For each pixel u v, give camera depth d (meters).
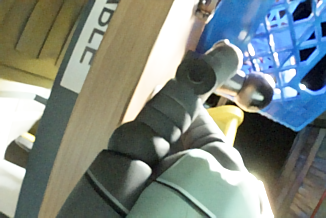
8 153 1.088
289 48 0.297
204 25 0.335
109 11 0.151
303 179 4.053
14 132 1.079
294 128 0.421
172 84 0.072
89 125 0.114
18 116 1.064
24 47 0.414
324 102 0.346
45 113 0.159
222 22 0.304
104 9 0.151
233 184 0.054
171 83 0.073
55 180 0.117
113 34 0.109
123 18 0.109
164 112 0.068
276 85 0.360
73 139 0.115
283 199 4.440
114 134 0.065
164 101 0.069
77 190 0.054
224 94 0.412
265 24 0.282
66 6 0.476
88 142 0.115
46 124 0.160
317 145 3.987
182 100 0.070
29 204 0.166
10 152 1.103
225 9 0.287
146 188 0.055
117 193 0.051
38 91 0.840
